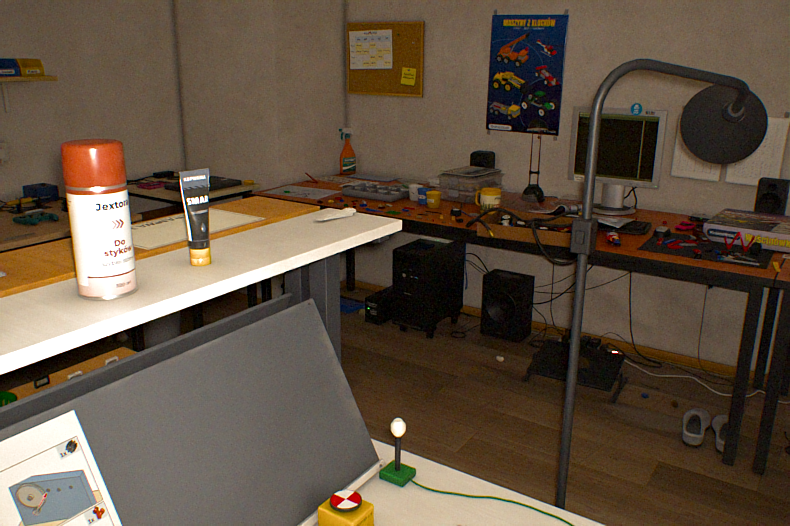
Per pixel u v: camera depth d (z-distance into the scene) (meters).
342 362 3.422
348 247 1.081
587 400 3.077
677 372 3.356
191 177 0.907
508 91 3.632
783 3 2.883
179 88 4.124
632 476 2.531
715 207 3.212
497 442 2.740
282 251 1.002
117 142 0.781
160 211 4.021
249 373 1.105
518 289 3.592
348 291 4.420
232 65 3.848
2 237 2.738
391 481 1.215
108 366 0.985
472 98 3.756
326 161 4.165
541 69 3.507
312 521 1.097
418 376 3.286
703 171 3.189
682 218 3.179
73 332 0.714
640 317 3.529
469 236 2.991
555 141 3.558
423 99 3.924
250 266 0.932
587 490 2.447
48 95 3.481
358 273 4.485
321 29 3.932
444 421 2.890
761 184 2.976
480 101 3.735
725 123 1.380
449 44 3.757
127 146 3.901
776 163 3.017
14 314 0.757
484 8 3.601
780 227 2.726
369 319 3.904
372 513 1.093
